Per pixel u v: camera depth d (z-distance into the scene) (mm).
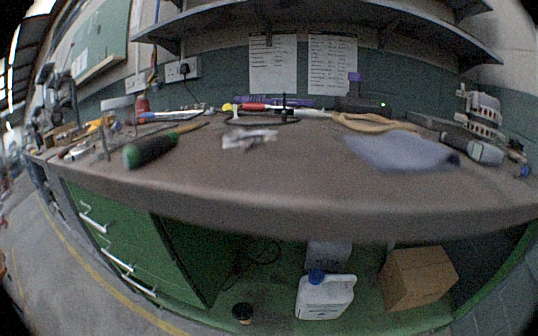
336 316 539
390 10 343
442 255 545
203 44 699
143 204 166
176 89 821
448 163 182
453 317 362
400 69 603
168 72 740
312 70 690
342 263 706
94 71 691
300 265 835
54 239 766
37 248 530
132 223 264
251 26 637
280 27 624
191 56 732
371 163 182
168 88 824
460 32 268
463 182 141
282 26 621
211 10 431
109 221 298
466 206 102
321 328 523
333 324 533
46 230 795
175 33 573
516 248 176
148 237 269
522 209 78
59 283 446
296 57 676
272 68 714
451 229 114
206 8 415
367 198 127
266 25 579
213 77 770
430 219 114
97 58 739
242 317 489
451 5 310
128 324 501
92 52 715
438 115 640
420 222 117
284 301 653
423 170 165
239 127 360
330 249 686
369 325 497
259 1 406
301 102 669
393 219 120
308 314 532
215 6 410
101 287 635
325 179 156
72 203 418
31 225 695
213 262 444
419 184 143
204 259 397
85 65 769
